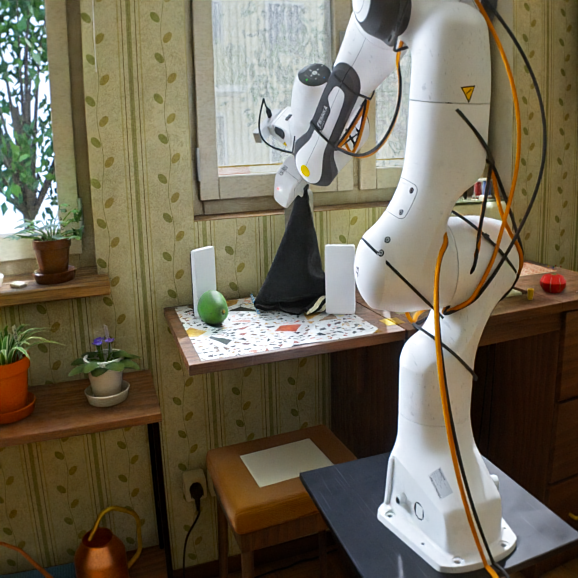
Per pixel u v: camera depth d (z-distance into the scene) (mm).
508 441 1645
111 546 1369
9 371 1181
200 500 1628
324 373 1697
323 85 1082
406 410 805
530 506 830
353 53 911
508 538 750
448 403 625
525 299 1418
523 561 716
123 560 1383
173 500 1600
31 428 1175
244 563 1217
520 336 1370
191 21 1518
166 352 1523
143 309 1483
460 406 777
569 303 1385
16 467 1433
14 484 1437
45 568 1474
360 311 1382
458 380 767
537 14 1755
